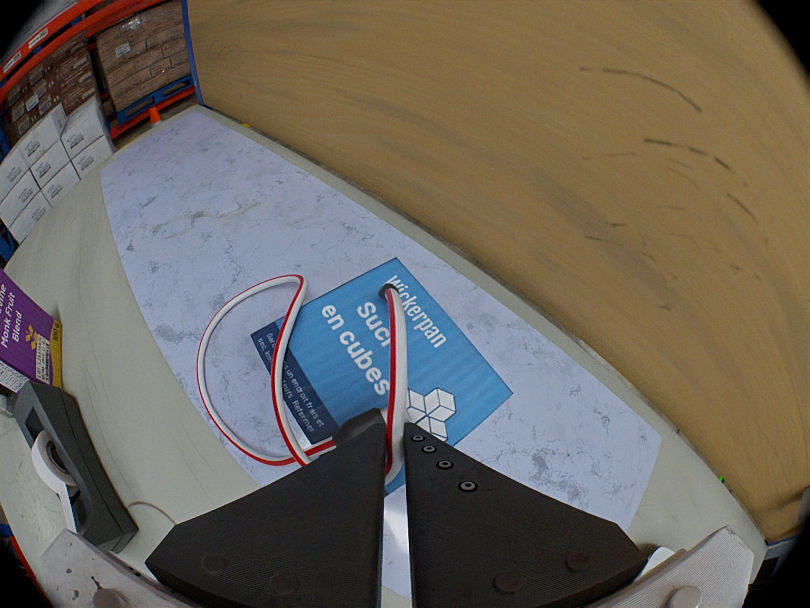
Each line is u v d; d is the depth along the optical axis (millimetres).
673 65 64
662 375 187
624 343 204
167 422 162
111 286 208
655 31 57
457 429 140
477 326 236
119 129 1703
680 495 157
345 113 245
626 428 198
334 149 293
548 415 202
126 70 1280
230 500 144
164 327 198
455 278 258
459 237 266
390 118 220
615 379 225
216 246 246
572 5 78
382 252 263
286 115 301
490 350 226
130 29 949
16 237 616
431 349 162
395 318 108
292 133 319
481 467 65
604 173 140
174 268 228
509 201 205
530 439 191
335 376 147
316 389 142
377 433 89
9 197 444
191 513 131
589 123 126
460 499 51
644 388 211
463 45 138
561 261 207
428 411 144
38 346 119
